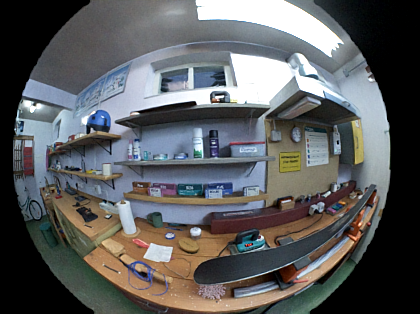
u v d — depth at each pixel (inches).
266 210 25.57
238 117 27.43
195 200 23.88
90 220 19.25
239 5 10.16
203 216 29.45
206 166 29.22
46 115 27.93
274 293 5.24
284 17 8.85
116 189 32.27
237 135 28.38
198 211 29.56
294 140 25.37
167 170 30.22
